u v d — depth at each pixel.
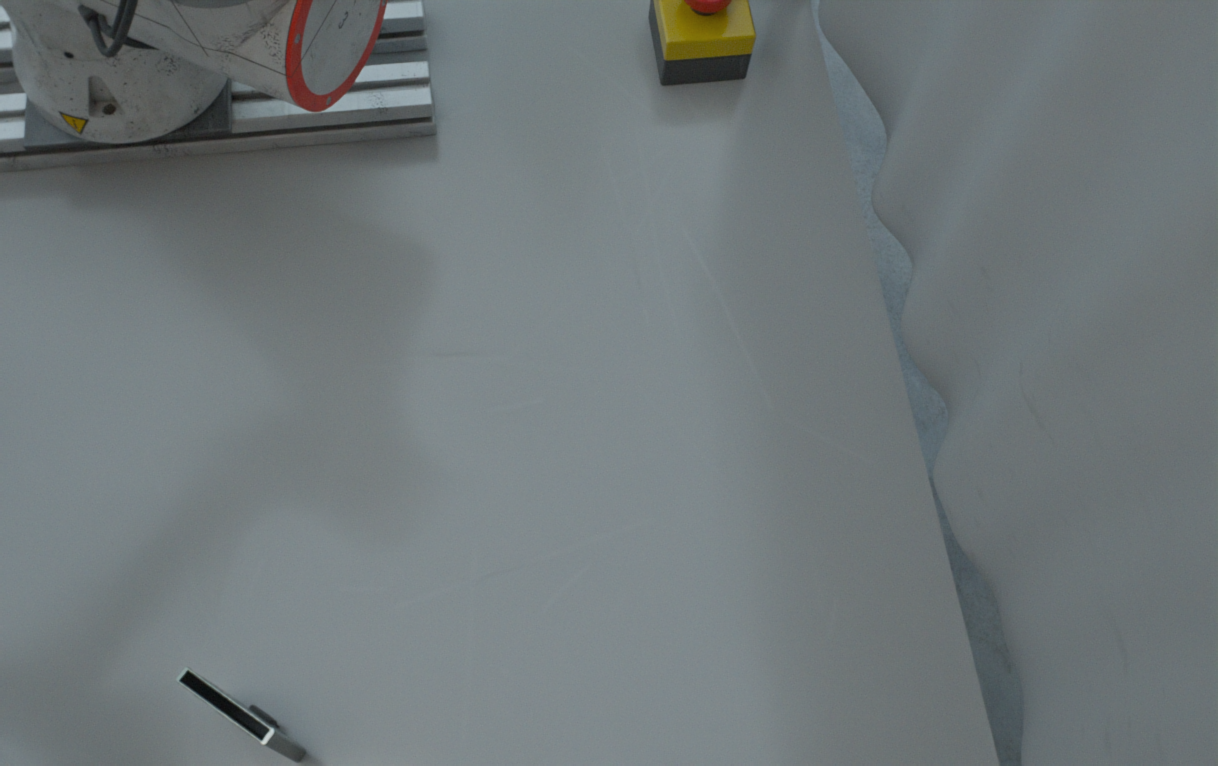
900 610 0.814
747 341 0.886
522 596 0.804
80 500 0.814
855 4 0.938
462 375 0.864
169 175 0.914
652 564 0.817
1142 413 0.595
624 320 0.887
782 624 0.806
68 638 0.779
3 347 0.854
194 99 0.868
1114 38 0.576
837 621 0.809
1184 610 0.585
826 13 0.983
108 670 0.772
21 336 0.858
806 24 1.000
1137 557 0.624
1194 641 0.578
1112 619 0.658
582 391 0.864
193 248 0.891
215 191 0.911
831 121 0.964
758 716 0.782
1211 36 0.518
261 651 0.782
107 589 0.792
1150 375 0.582
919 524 0.838
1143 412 0.594
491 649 0.790
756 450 0.853
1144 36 0.559
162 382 0.850
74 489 0.817
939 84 0.789
